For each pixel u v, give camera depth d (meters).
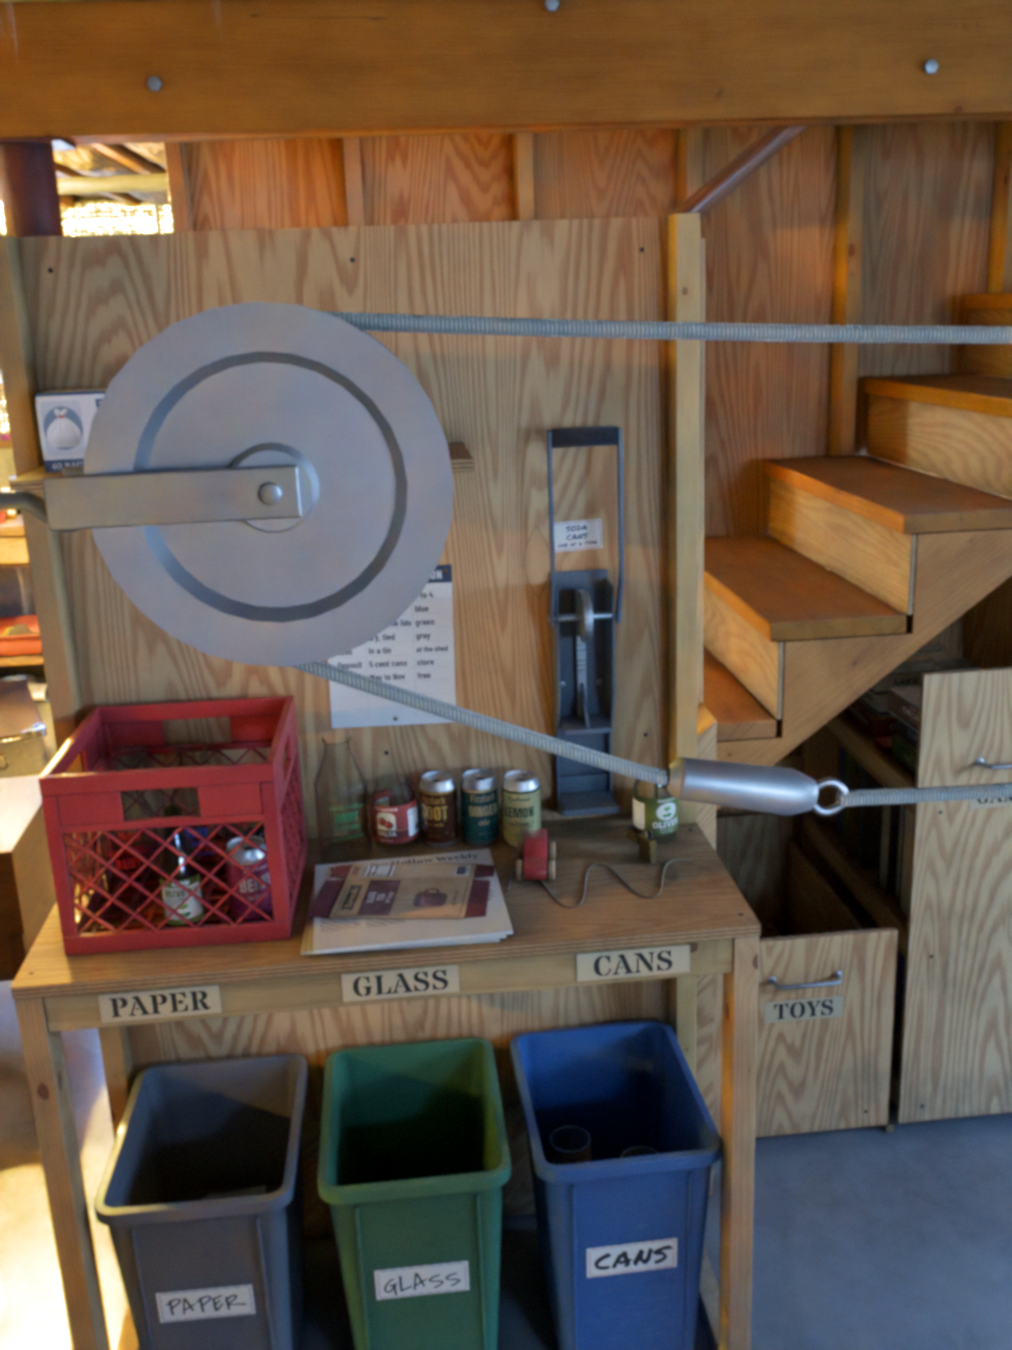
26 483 1.792
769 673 2.490
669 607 2.174
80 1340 1.951
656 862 2.083
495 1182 1.970
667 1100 2.329
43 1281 2.428
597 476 2.106
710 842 2.361
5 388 1.915
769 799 0.489
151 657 2.112
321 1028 2.338
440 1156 2.378
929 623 2.439
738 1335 2.082
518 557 2.130
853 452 3.253
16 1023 3.321
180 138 1.992
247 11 1.897
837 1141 2.740
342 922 1.889
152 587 0.440
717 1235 2.480
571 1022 2.389
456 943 1.841
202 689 2.137
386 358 0.427
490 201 3.077
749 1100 1.957
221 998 1.819
